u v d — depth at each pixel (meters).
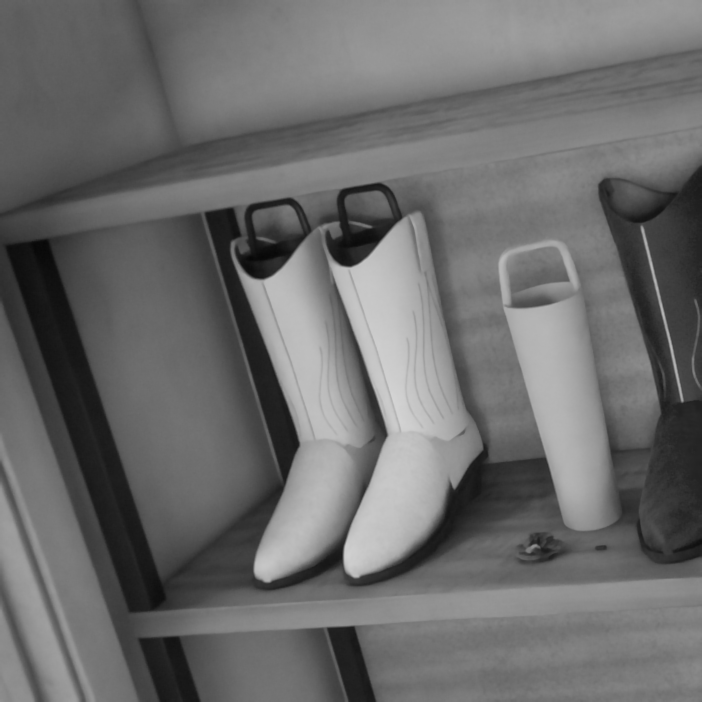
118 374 1.706
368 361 1.665
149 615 1.640
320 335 1.687
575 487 1.578
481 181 1.741
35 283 1.528
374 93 1.754
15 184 1.580
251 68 1.788
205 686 1.803
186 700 1.680
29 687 1.600
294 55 1.766
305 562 1.632
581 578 1.480
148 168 1.650
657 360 1.570
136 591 1.635
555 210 1.727
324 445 1.716
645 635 1.896
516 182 1.728
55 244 1.629
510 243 1.758
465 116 1.461
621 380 1.779
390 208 1.787
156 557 1.740
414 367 1.657
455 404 1.706
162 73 1.825
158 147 1.811
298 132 1.679
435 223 1.777
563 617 1.922
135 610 1.645
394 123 1.544
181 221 1.840
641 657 1.909
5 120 1.575
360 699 2.042
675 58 1.567
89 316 1.669
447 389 1.692
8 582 1.568
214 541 1.845
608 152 1.684
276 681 1.941
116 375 1.703
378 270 1.610
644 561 1.487
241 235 1.859
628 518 1.602
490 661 1.980
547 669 1.958
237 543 1.786
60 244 1.636
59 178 1.644
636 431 1.798
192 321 1.843
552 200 1.724
